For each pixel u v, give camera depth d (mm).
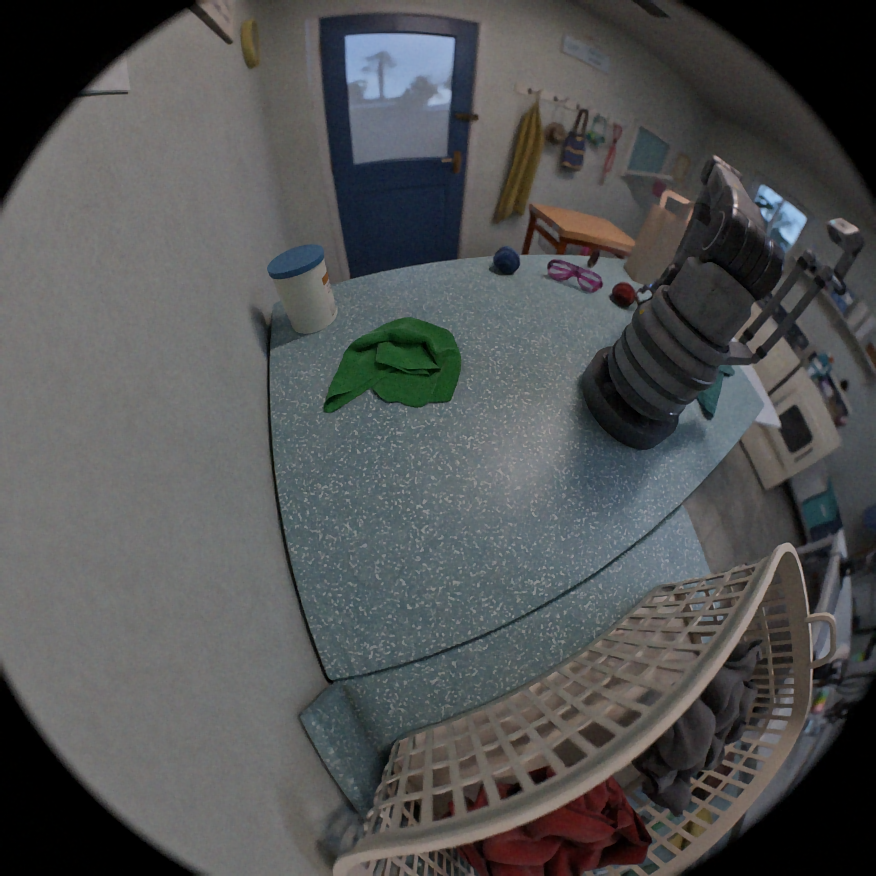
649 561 322
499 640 281
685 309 238
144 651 67
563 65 503
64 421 57
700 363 254
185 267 204
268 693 153
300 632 273
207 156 194
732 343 293
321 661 260
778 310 1010
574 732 119
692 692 79
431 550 332
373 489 365
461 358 478
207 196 231
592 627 283
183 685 79
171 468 163
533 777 125
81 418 72
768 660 104
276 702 154
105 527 78
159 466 148
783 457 1056
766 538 1111
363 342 462
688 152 942
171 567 127
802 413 834
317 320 481
